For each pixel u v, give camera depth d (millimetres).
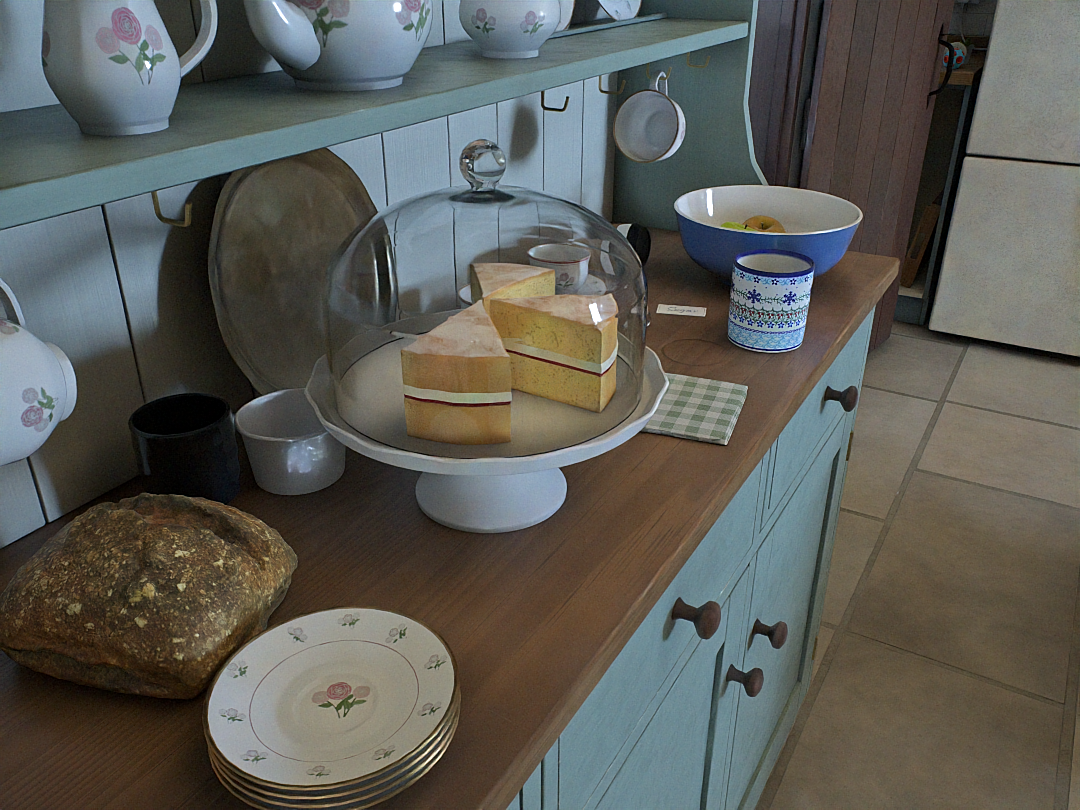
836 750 1709
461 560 708
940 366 3216
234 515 636
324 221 932
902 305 3555
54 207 483
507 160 1218
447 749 545
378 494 792
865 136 2665
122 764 537
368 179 990
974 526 2351
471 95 776
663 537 735
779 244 1144
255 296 846
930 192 3826
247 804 512
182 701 580
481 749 545
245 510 770
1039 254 3117
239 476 776
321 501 782
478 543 728
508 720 565
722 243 1171
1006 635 1989
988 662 1915
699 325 1133
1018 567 2201
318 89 743
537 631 637
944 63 3122
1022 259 3149
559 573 694
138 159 520
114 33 546
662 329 1121
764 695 1379
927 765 1680
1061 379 3122
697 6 1336
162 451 715
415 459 628
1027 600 2093
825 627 2009
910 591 2121
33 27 652
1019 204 3089
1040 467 2611
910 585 2140
